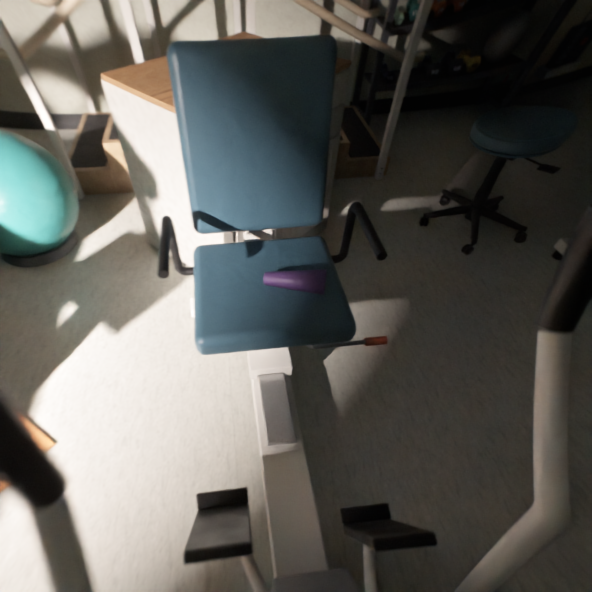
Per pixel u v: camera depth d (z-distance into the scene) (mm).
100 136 2585
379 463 1311
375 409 1442
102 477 1289
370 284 1880
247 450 1342
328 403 1458
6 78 2776
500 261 1979
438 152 2734
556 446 537
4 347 1644
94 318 1747
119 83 1452
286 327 1053
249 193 1199
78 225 2207
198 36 2670
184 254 1886
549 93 3196
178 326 1713
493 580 712
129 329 1704
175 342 1654
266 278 1130
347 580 810
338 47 2809
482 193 2001
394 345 1636
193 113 1053
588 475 1303
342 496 1243
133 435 1382
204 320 1070
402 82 2103
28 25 2607
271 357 1365
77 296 1838
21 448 294
